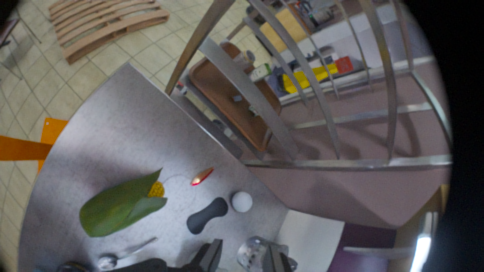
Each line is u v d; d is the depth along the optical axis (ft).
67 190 0.431
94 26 2.165
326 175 1.287
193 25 4.306
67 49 1.830
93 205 0.390
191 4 4.305
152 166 0.678
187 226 0.741
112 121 0.582
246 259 0.816
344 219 0.827
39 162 1.749
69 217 0.413
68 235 0.386
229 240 0.890
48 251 0.274
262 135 1.939
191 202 0.771
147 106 0.677
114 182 0.572
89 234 0.350
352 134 1.213
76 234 0.416
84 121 0.503
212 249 0.244
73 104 2.380
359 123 1.169
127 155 0.616
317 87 0.722
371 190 0.723
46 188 0.358
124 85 0.612
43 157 1.344
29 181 1.500
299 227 1.072
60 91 2.121
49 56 1.695
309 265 0.730
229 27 5.320
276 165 1.572
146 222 0.632
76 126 0.479
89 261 0.416
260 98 1.186
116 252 0.517
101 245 0.481
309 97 1.812
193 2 4.365
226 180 0.901
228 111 1.650
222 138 2.249
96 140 0.537
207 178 0.833
